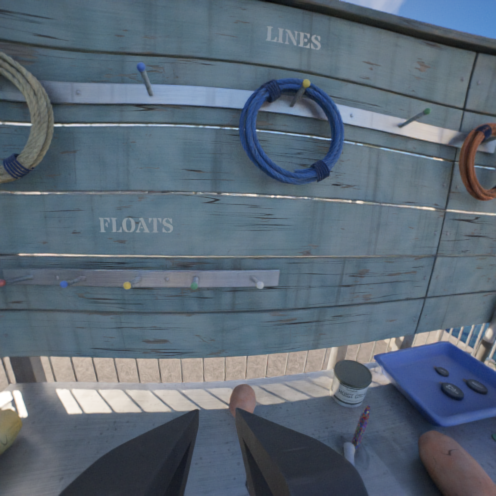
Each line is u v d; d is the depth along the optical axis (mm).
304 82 418
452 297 754
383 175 594
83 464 394
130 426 476
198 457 426
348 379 556
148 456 59
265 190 554
